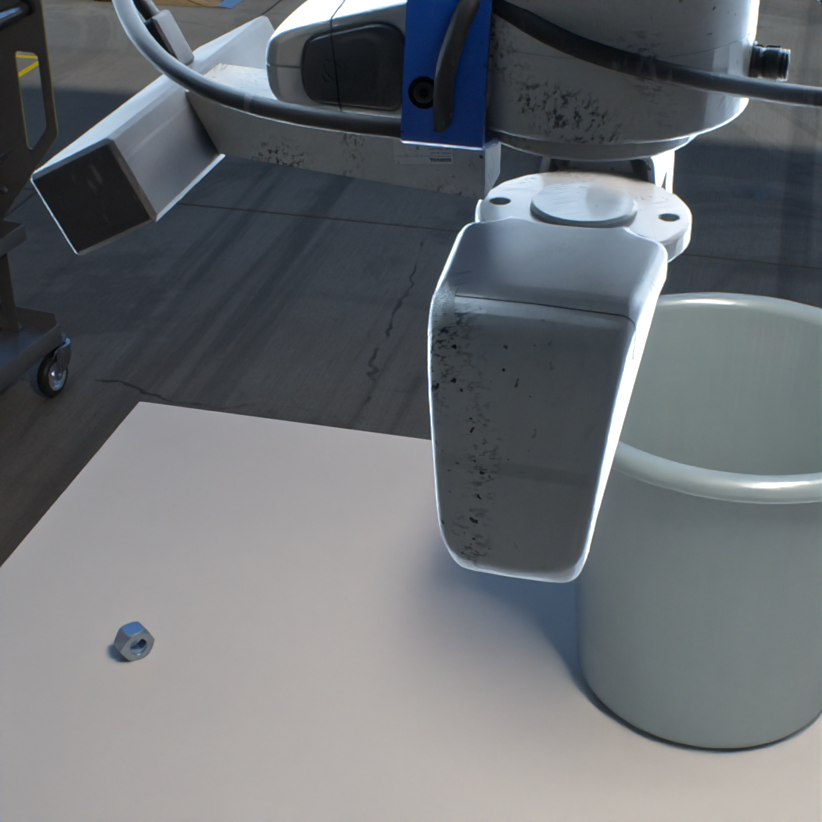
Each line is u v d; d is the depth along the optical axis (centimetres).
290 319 351.5
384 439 150.8
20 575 131.2
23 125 291.8
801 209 408.3
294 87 40.2
